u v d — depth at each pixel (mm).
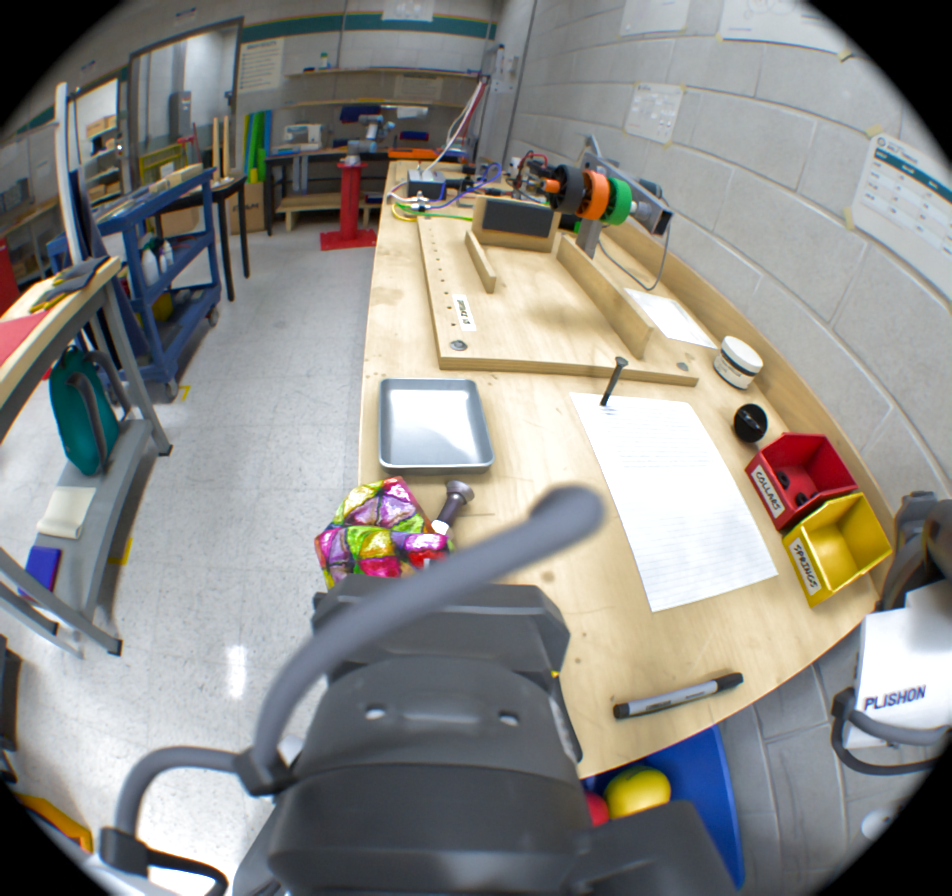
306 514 1246
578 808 66
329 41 1973
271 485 1295
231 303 2072
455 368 518
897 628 76
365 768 68
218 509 1191
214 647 890
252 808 606
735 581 355
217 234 2898
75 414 790
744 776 530
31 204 1799
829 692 405
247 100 2225
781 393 596
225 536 1132
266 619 989
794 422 568
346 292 2251
